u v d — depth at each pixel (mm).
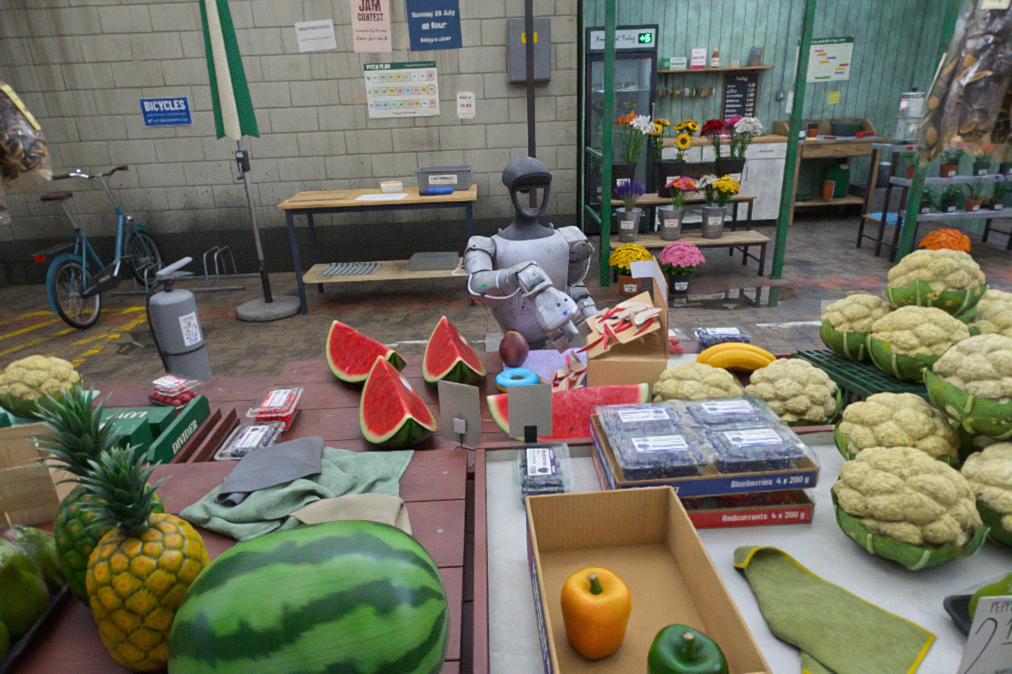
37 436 1064
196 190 5503
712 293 4732
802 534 905
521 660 725
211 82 4066
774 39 6620
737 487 896
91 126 5286
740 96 6801
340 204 4336
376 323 4414
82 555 731
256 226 4499
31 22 4990
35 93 5180
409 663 559
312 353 3947
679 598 795
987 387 859
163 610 663
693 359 1582
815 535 902
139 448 1292
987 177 5051
